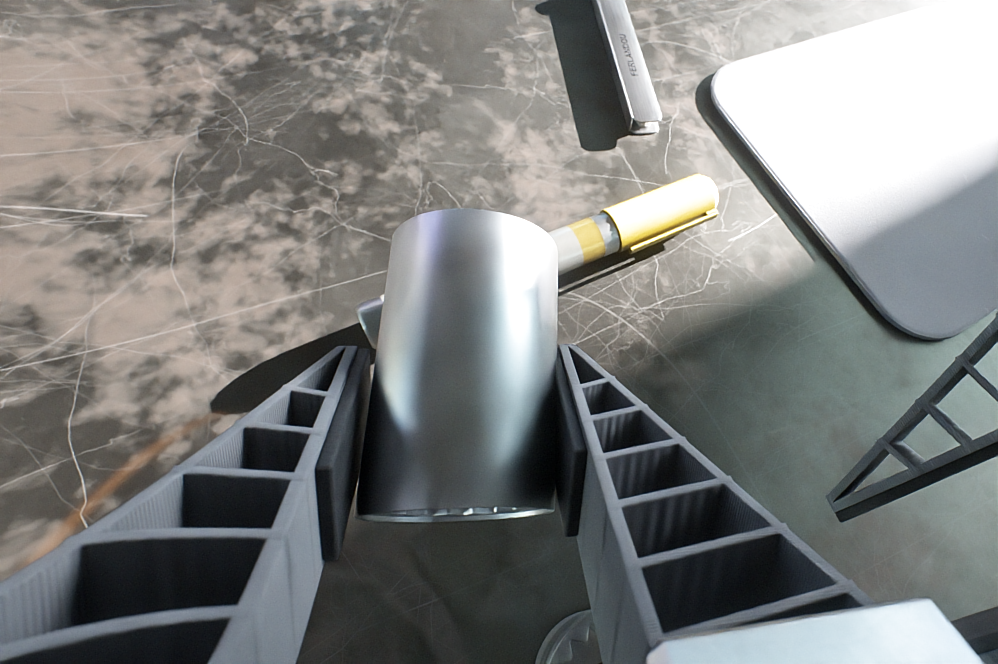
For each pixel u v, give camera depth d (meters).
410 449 0.083
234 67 0.235
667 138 0.259
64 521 0.156
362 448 0.097
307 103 0.233
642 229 0.216
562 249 0.203
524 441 0.089
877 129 0.281
